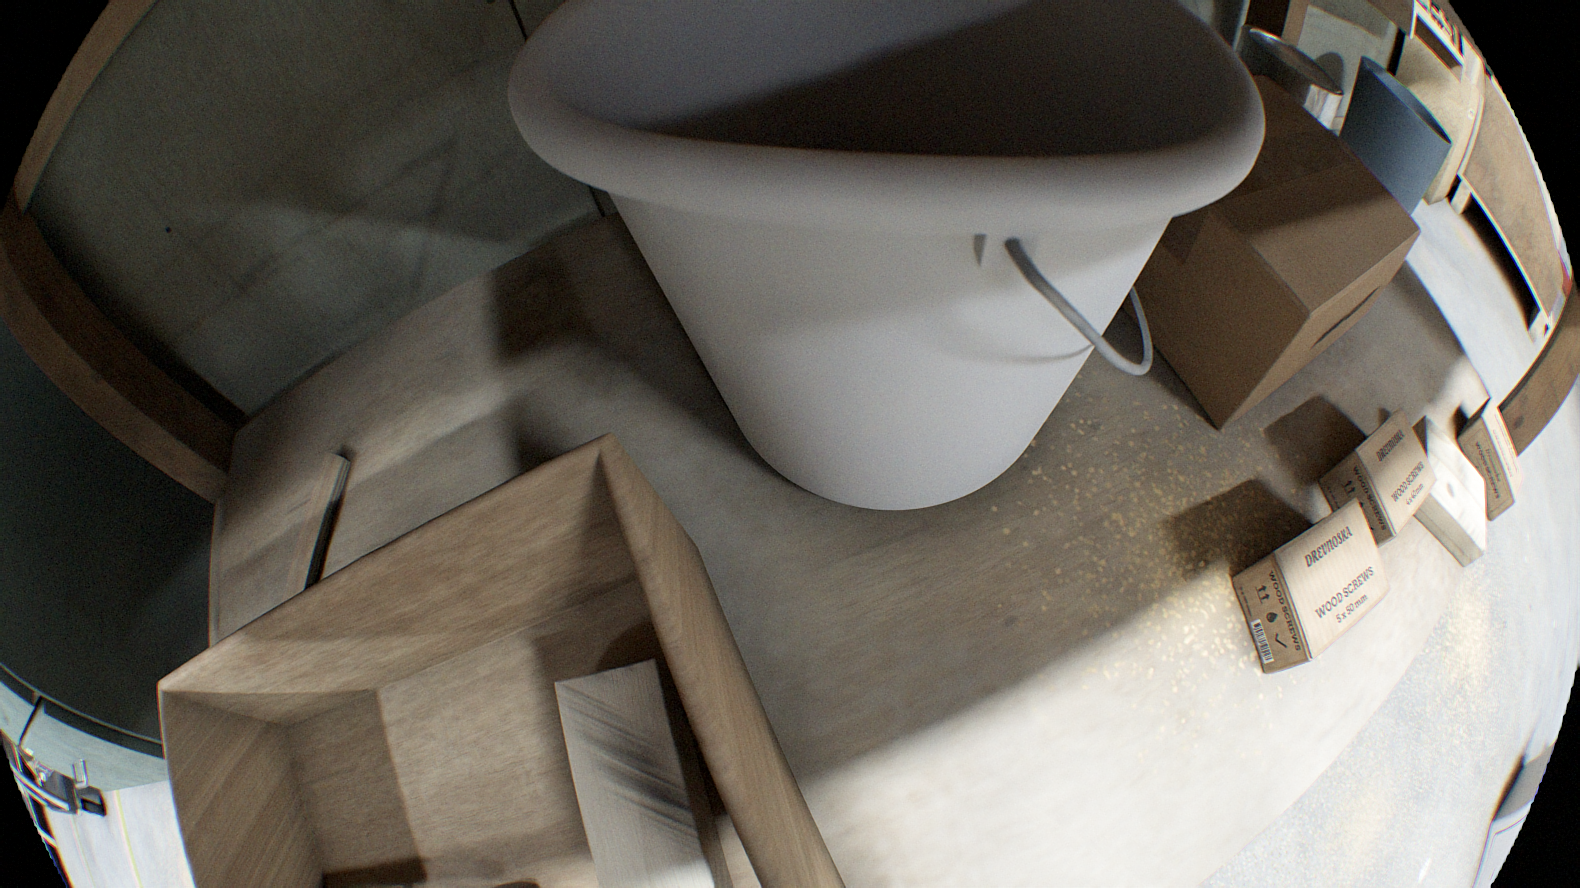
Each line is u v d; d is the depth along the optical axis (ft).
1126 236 0.496
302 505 1.460
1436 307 1.242
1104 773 0.942
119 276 0.962
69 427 0.959
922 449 0.895
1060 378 0.802
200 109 0.809
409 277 1.769
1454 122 1.314
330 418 1.590
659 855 0.857
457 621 1.038
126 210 0.824
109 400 0.994
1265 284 0.869
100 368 0.910
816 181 0.378
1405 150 1.557
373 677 1.096
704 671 0.708
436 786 1.049
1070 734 0.988
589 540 0.989
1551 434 1.168
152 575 1.373
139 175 0.783
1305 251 0.849
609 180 0.446
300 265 1.479
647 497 0.881
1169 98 0.616
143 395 1.149
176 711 0.742
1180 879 0.805
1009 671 1.060
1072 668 1.042
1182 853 0.830
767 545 1.233
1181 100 0.582
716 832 0.962
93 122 0.446
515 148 1.562
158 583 1.399
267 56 0.847
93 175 0.598
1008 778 0.974
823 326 0.627
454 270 1.842
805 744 1.056
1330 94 1.105
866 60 1.036
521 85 0.519
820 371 0.723
